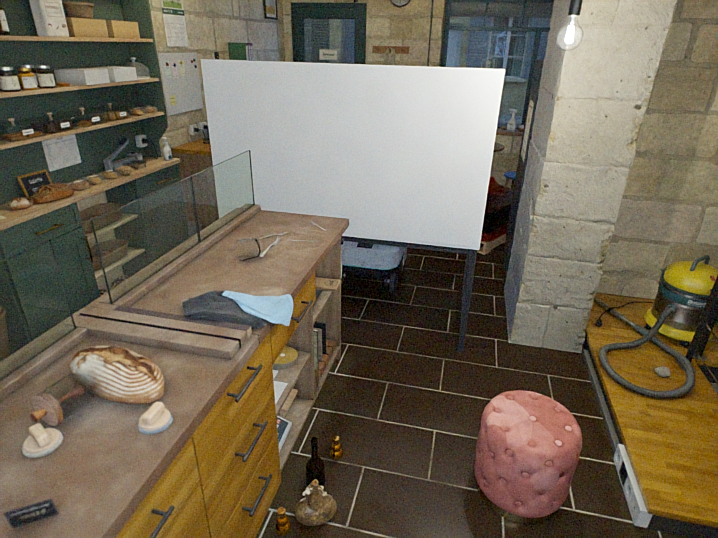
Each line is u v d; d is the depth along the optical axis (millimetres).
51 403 1067
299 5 5677
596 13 2198
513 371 2769
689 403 2345
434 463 2148
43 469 992
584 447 2254
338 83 2384
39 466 999
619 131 2387
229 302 1567
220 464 1365
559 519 1907
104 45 3085
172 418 1128
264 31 5325
